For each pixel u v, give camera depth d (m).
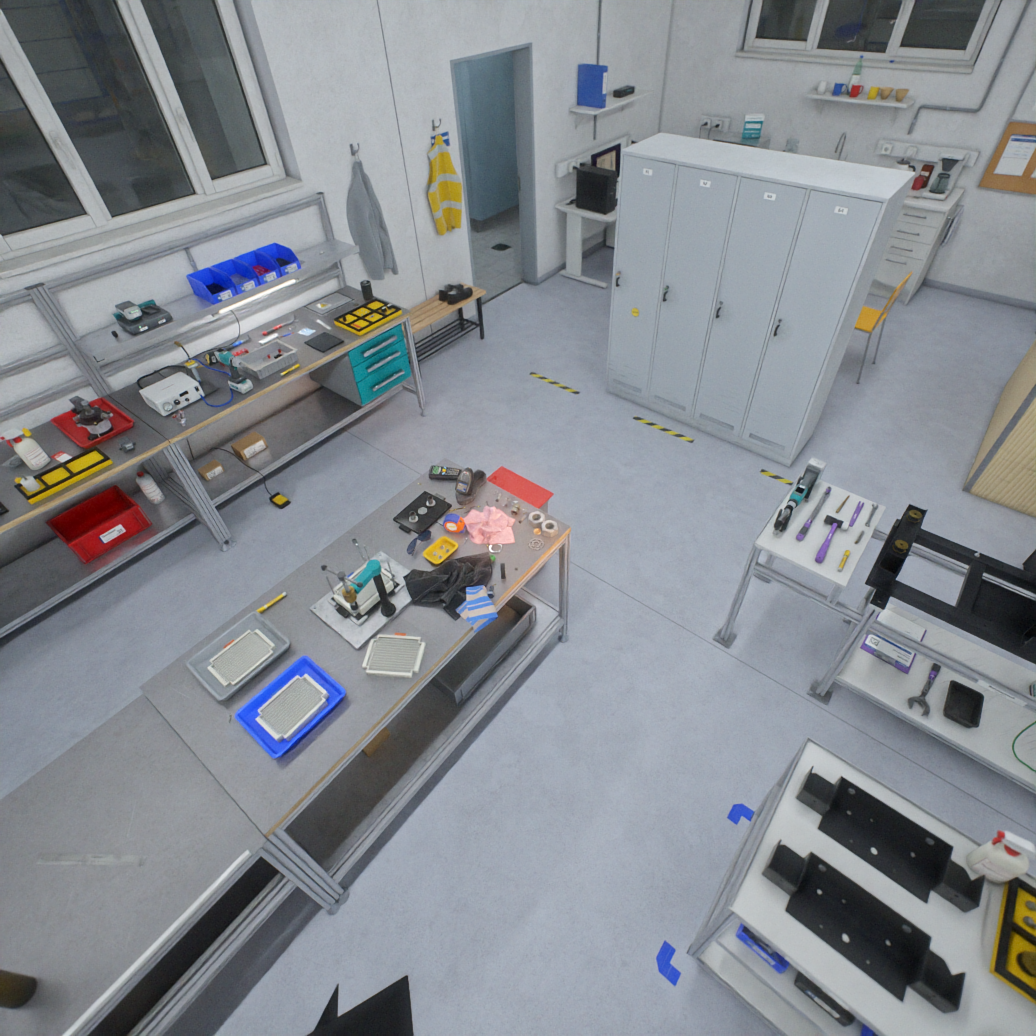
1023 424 3.608
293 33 3.520
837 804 1.814
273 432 4.293
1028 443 3.650
